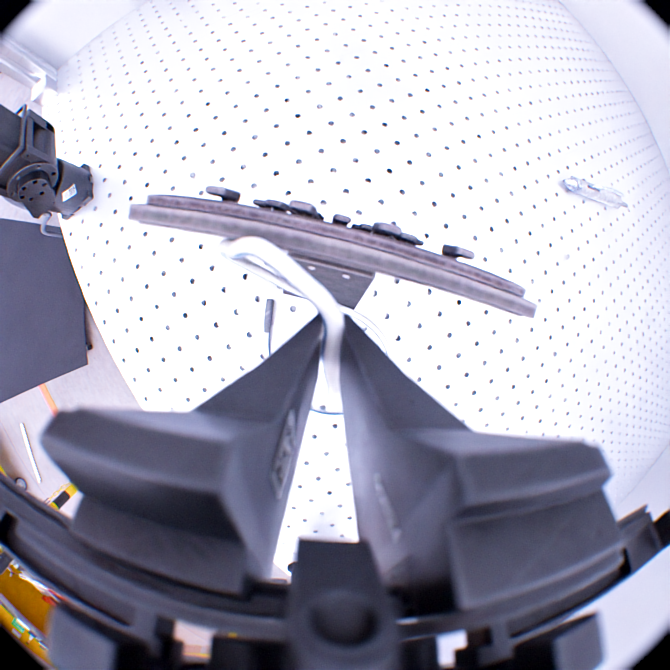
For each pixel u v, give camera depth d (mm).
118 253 272
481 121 274
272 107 261
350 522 336
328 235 98
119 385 1155
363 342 82
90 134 242
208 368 297
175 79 243
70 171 208
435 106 269
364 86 262
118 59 223
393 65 258
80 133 239
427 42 253
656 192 299
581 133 279
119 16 194
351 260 97
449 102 269
